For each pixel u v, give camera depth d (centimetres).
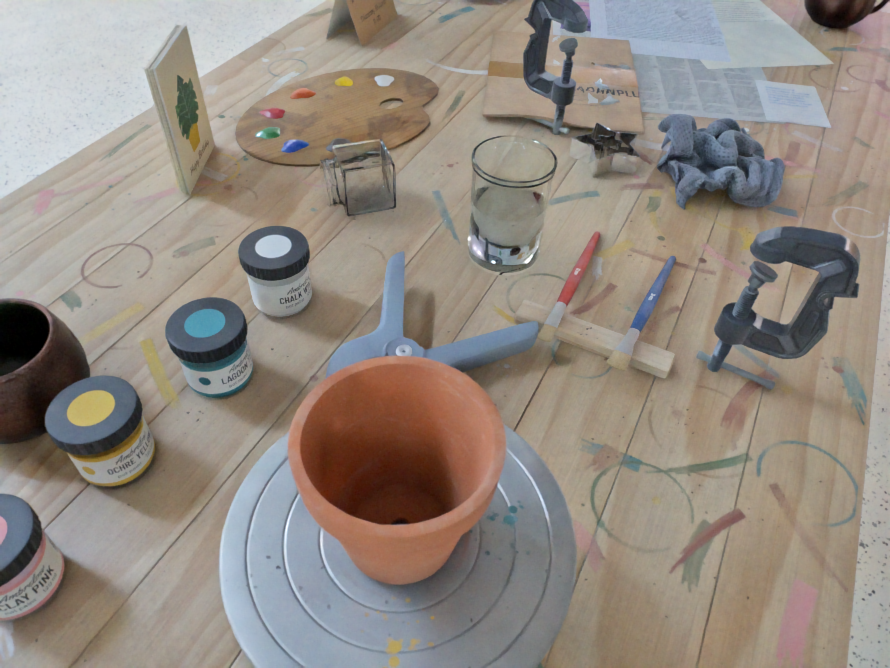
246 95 94.2
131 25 281.1
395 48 105.5
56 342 52.3
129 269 69.5
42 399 51.5
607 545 50.9
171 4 296.5
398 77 98.3
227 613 35.6
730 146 82.0
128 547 49.5
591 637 46.3
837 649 46.3
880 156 89.0
